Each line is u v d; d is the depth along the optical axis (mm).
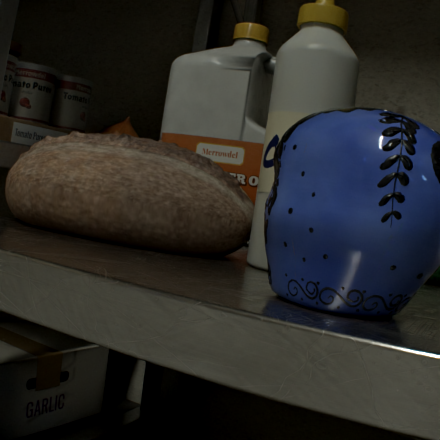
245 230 498
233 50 737
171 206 473
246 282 383
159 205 473
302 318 282
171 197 474
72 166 496
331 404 258
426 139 282
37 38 1162
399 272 286
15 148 622
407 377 243
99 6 1086
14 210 543
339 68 455
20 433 752
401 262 283
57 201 498
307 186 301
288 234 310
